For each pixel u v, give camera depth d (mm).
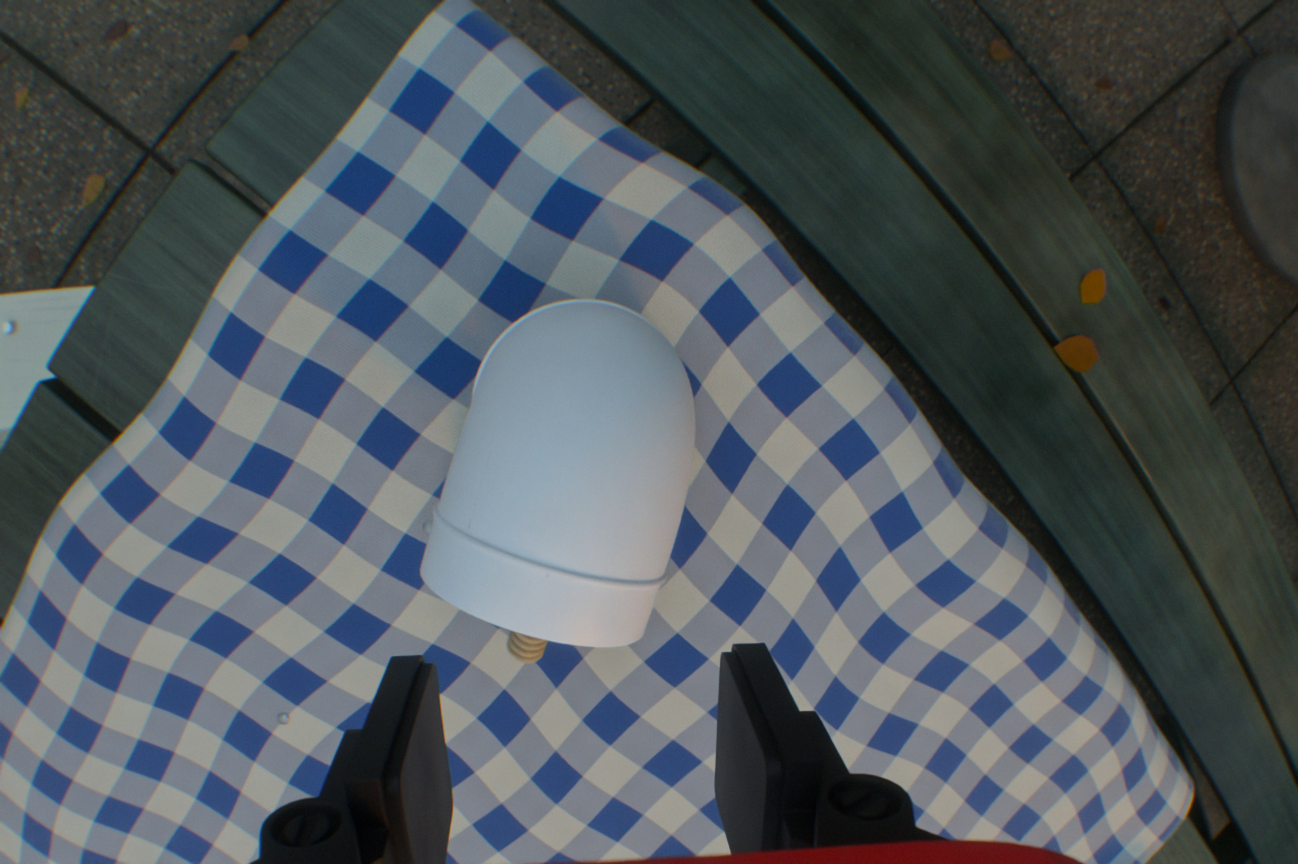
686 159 848
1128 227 1155
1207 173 1132
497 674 471
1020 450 809
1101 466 837
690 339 415
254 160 320
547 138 346
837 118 630
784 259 412
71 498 363
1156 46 1012
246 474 388
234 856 478
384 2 299
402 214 352
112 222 824
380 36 307
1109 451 832
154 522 384
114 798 441
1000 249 713
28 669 393
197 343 352
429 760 126
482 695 474
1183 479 868
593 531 305
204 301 345
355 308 368
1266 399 1352
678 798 534
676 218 380
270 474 392
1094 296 750
